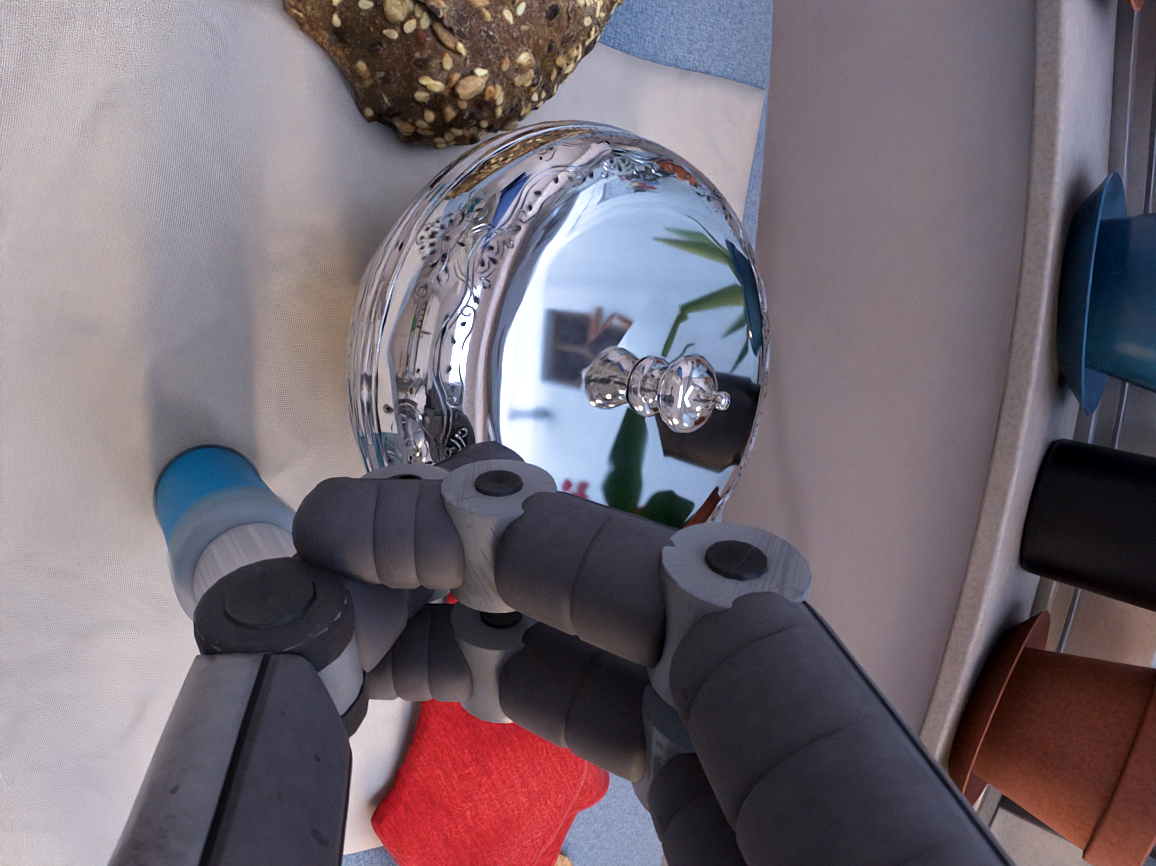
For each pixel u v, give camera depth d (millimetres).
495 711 81
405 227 118
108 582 149
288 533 118
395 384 116
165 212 141
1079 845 248
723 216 150
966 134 274
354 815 211
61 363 133
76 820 149
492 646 77
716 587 57
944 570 299
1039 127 231
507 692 76
